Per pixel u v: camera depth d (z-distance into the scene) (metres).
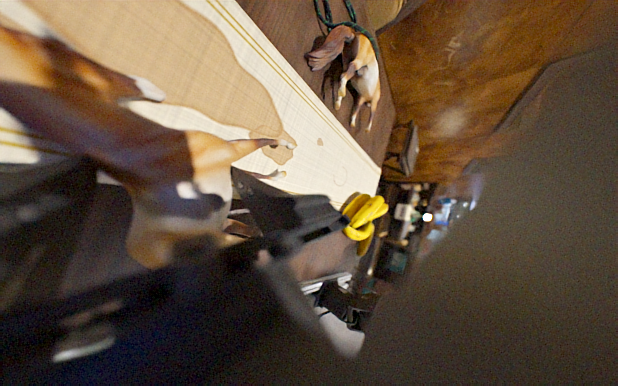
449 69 0.679
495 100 0.792
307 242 0.077
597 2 0.426
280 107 0.171
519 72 0.639
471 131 1.073
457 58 0.630
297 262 0.251
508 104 0.802
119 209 0.095
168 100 0.103
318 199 0.072
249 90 0.142
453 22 0.522
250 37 0.134
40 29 0.068
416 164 1.885
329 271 0.356
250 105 0.145
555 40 0.520
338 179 0.306
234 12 0.122
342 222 0.101
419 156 1.639
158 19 0.093
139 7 0.087
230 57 0.125
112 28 0.082
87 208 0.058
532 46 0.547
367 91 0.264
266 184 0.090
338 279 0.361
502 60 0.607
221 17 0.116
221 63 0.122
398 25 0.557
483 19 0.501
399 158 0.984
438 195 2.451
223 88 0.126
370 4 0.315
